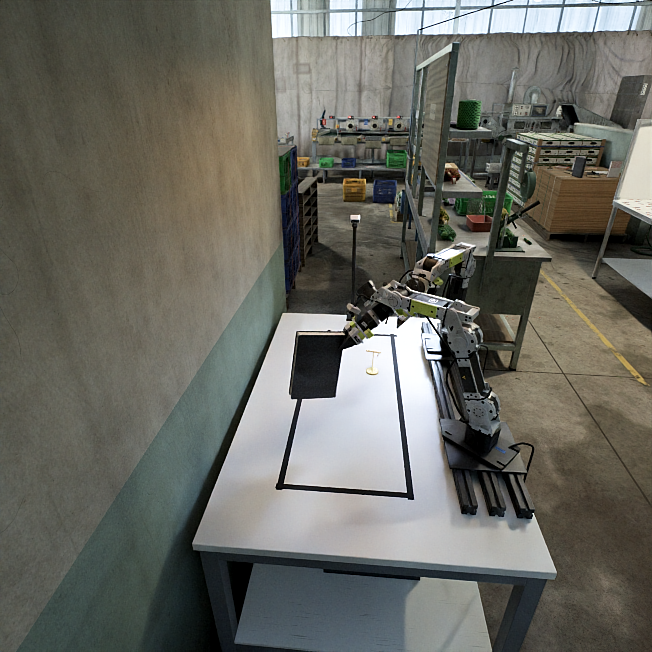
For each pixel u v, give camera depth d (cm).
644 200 424.1
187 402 122.3
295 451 144.4
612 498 215.2
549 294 432.0
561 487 221.4
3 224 58.5
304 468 137.8
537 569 108.3
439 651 135.8
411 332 215.6
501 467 130.4
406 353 198.3
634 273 418.6
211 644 152.8
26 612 65.8
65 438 72.7
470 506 120.9
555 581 178.9
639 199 428.1
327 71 1027.4
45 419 67.9
